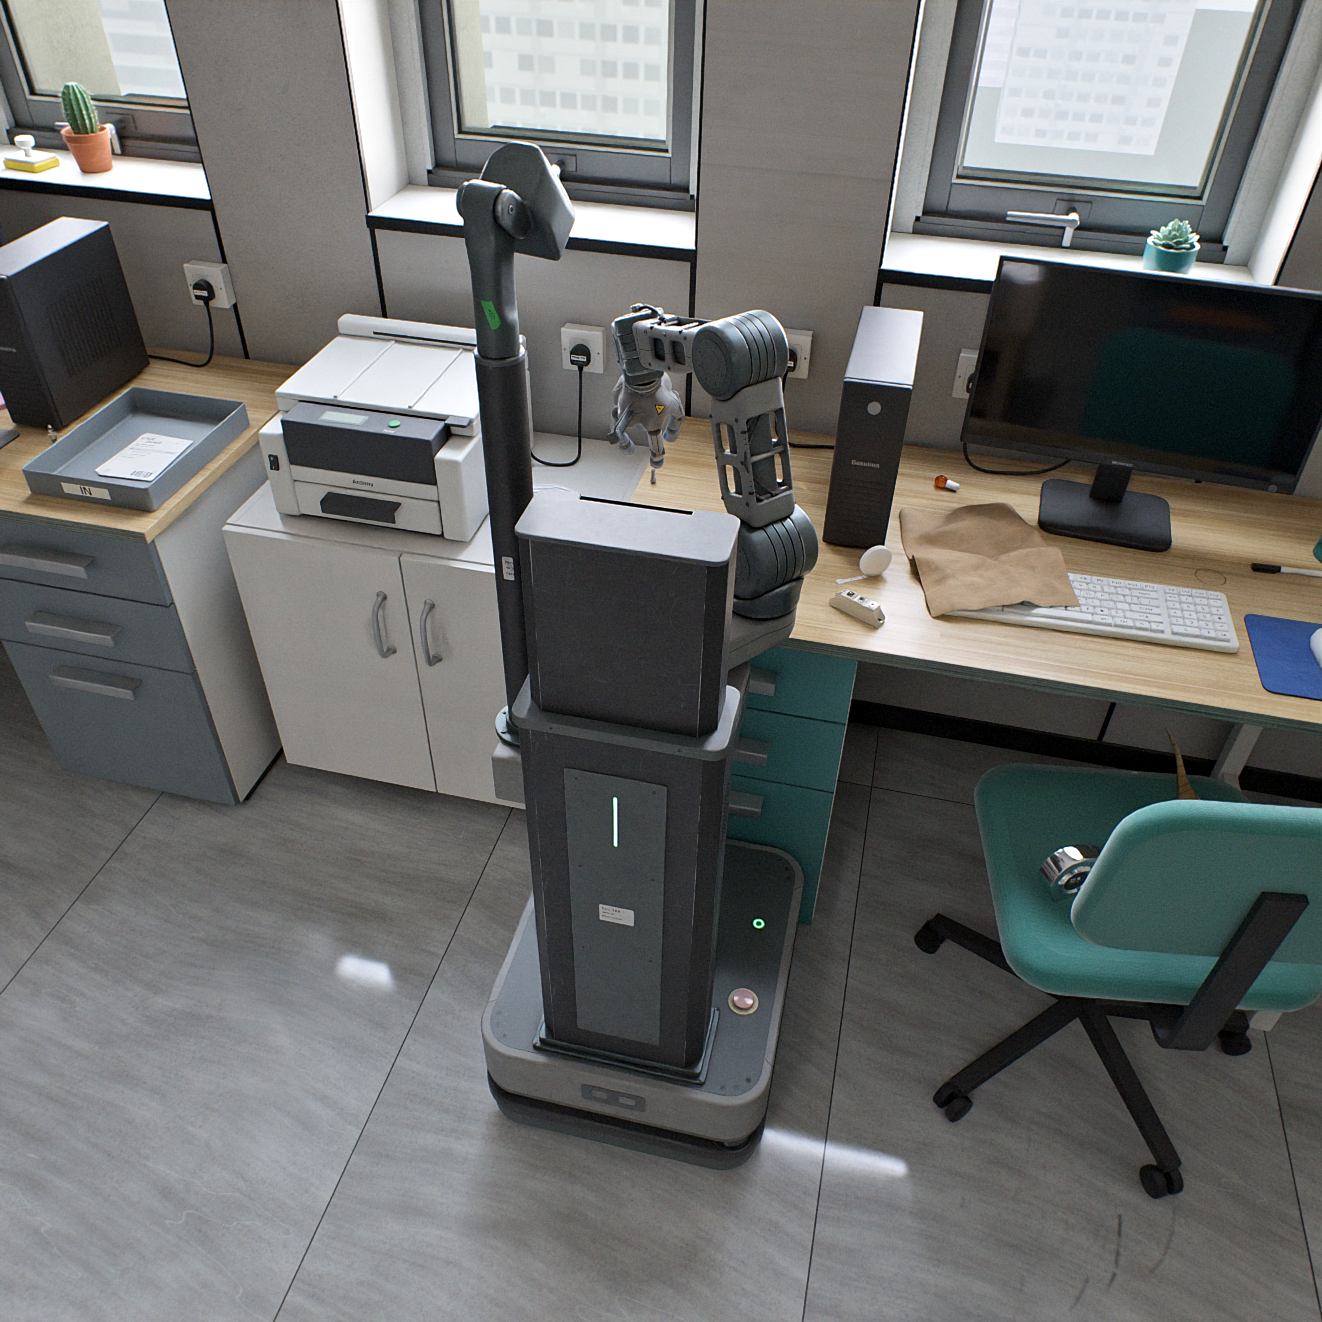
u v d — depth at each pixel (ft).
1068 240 6.589
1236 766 7.701
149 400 7.072
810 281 6.523
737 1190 5.779
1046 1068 6.346
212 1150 5.888
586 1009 5.198
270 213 7.066
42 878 7.253
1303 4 5.689
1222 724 7.801
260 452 7.174
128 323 7.320
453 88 7.021
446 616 6.599
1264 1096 6.239
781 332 4.507
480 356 3.683
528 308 7.057
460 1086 6.194
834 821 7.768
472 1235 5.580
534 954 5.899
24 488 6.385
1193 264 6.134
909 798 7.951
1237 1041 6.329
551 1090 5.559
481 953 6.872
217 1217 5.624
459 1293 5.372
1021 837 5.697
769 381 4.559
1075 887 5.343
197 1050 6.332
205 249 7.339
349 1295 5.356
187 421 7.011
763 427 4.650
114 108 7.621
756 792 6.313
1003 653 5.394
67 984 6.647
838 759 6.001
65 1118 6.008
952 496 6.512
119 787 7.887
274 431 6.322
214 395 7.319
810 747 5.994
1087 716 8.035
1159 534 6.167
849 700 5.723
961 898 7.270
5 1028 6.415
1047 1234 5.637
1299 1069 6.371
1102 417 5.971
